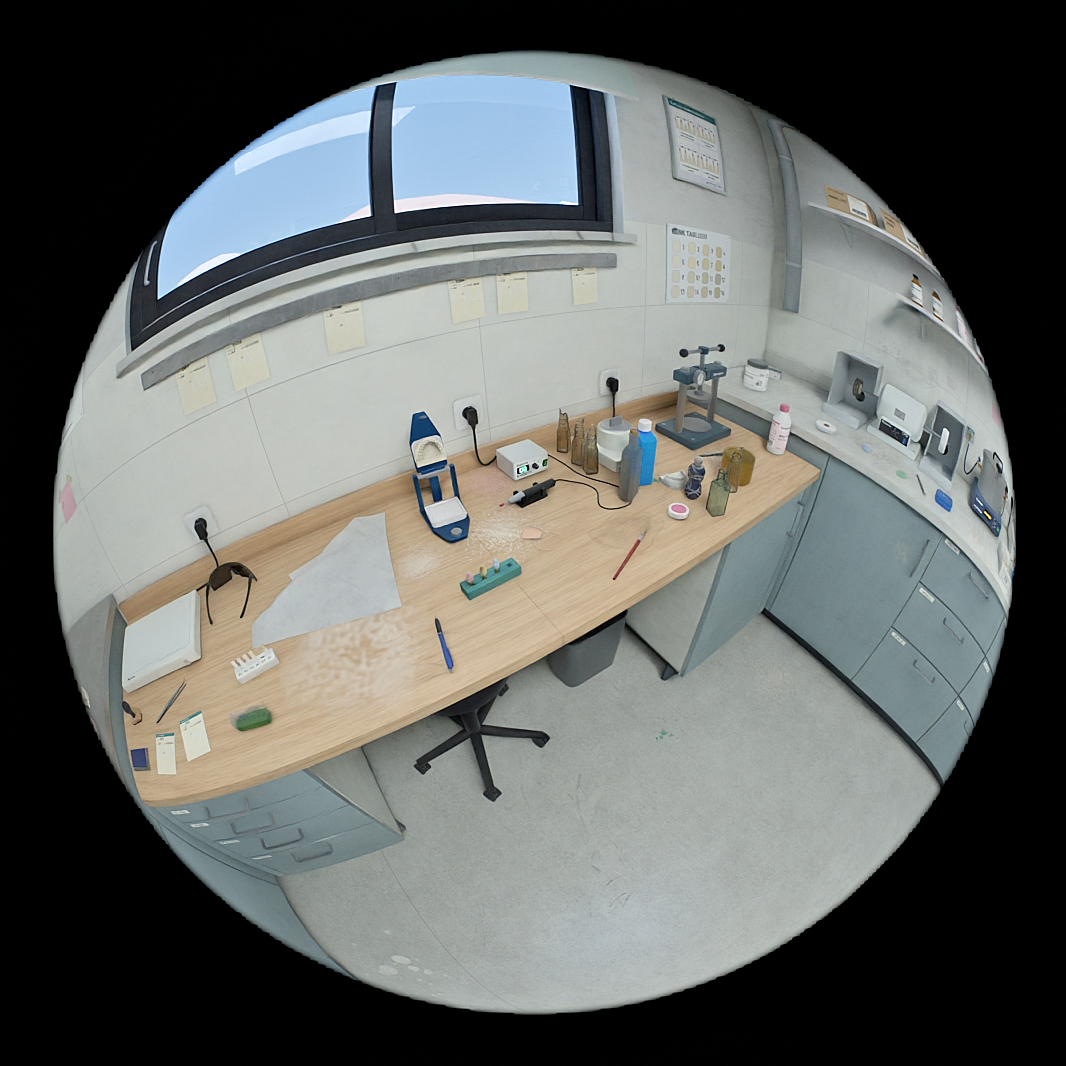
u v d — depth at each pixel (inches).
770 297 61.95
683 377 46.22
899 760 39.31
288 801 24.32
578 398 51.83
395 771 50.13
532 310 41.87
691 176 39.54
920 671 36.53
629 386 55.35
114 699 20.21
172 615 29.13
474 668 27.96
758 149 39.95
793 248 48.35
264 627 30.13
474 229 34.86
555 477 46.02
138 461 25.60
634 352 52.57
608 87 24.28
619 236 40.20
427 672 27.72
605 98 28.47
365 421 38.79
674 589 51.07
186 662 26.07
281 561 37.13
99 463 21.86
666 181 39.07
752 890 32.01
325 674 27.34
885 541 40.78
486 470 47.81
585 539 37.89
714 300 54.89
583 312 45.24
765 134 36.28
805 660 59.45
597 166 36.43
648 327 51.47
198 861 16.44
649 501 41.96
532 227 37.65
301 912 29.19
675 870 37.34
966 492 35.67
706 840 39.95
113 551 26.49
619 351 51.18
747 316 61.14
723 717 54.11
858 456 41.65
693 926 29.75
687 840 40.48
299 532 39.66
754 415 53.66
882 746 42.94
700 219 45.10
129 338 19.58
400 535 39.46
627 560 35.23
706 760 49.23
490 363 42.91
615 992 21.31
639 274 45.97
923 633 36.78
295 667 27.66
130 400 22.28
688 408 60.41
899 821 28.87
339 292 30.06
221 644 28.85
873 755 42.39
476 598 32.99
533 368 46.06
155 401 24.46
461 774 50.20
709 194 43.01
